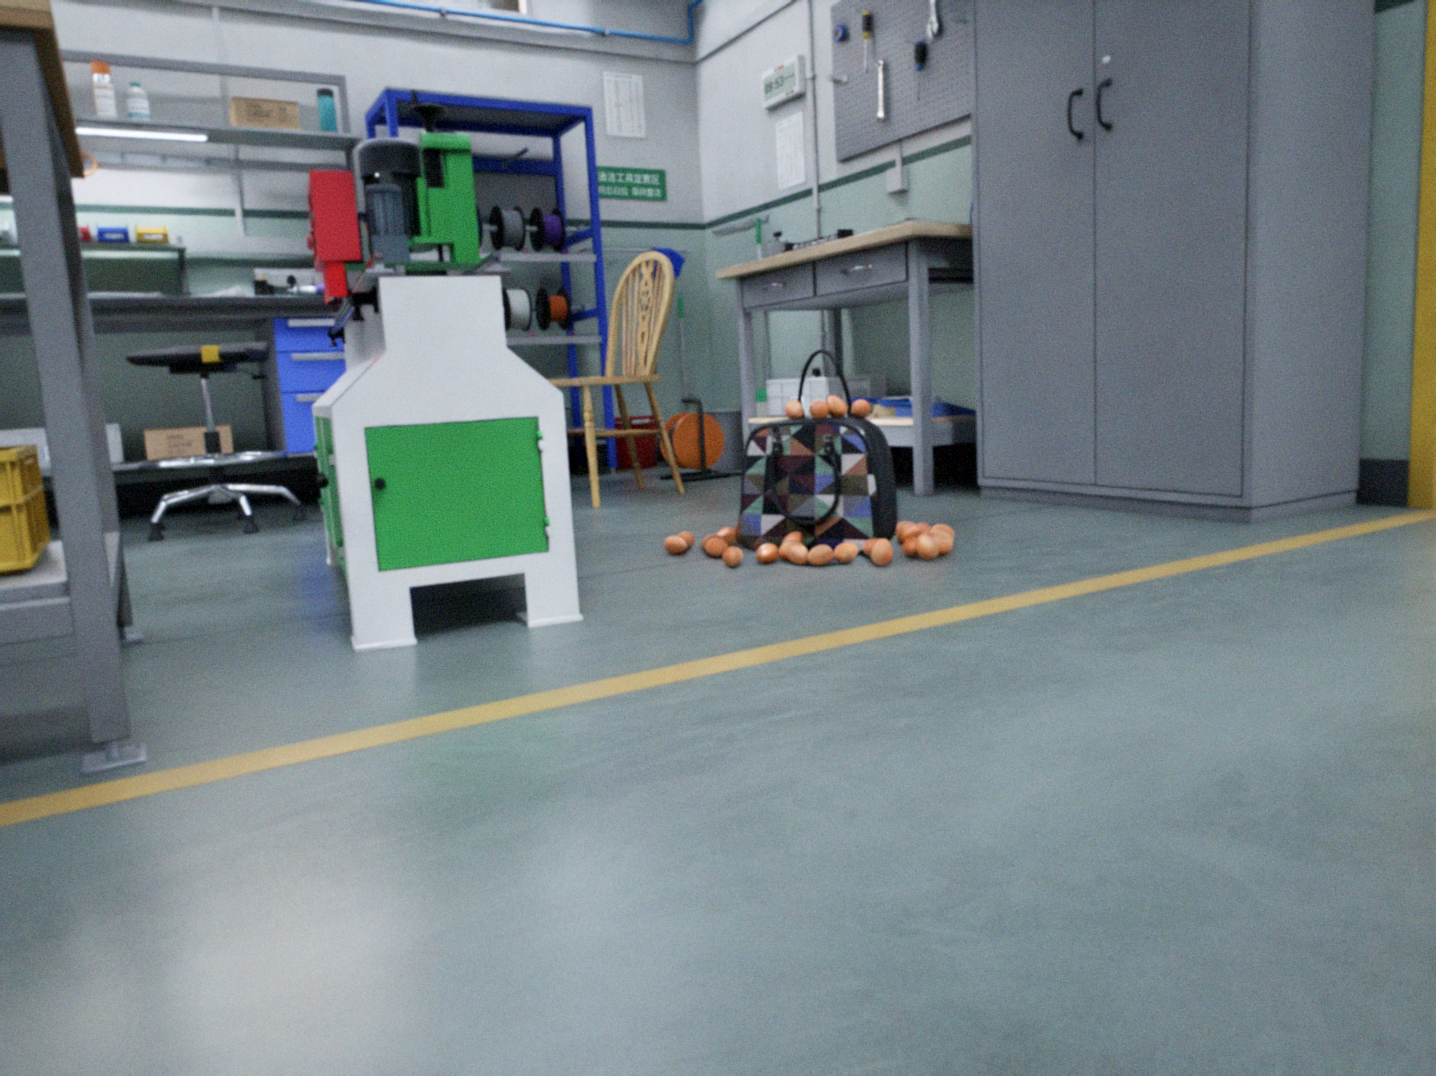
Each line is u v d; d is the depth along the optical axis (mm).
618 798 1005
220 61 4187
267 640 1765
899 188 3956
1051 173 2779
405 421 1642
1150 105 2494
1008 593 1814
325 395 2359
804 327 4683
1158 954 693
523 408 1715
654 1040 631
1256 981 657
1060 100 2725
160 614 2043
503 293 4602
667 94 5198
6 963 762
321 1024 666
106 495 1763
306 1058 632
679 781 1040
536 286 4951
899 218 4032
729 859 864
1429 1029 602
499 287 1678
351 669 1544
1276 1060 583
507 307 4576
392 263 1946
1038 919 745
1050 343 2850
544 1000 679
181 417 4249
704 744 1142
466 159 2019
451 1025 657
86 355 1730
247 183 4289
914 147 3911
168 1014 686
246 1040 653
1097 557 2101
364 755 1167
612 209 5108
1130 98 2540
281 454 3423
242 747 1217
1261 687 1232
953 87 3665
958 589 1869
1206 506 2497
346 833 958
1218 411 2431
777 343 4893
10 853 955
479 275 1663
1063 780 990
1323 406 2493
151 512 4137
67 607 1137
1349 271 2494
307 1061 629
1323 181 2407
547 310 4673
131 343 4135
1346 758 1005
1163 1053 594
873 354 4271
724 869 847
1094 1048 602
